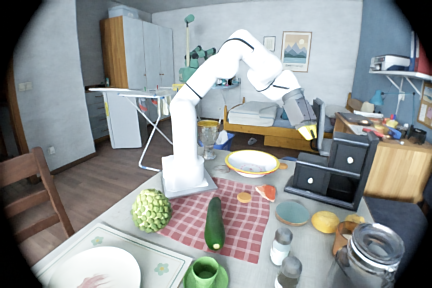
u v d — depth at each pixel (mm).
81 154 2474
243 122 3079
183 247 448
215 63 589
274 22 3571
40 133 1945
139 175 2214
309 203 607
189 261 409
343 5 3060
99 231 474
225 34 3966
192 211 568
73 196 1784
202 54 3163
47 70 1908
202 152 982
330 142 1961
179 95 695
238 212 567
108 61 3398
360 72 3040
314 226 501
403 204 1037
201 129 844
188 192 636
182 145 626
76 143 2387
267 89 699
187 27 3087
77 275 346
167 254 423
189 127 610
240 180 735
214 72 621
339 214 553
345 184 624
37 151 573
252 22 3709
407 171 1148
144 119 3206
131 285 338
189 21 3031
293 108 641
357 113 1949
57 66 2006
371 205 1048
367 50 2741
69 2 1940
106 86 3364
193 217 545
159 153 2812
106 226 492
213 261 370
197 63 3170
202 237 478
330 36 3310
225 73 590
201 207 586
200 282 337
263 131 3035
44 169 593
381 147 1173
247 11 3671
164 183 684
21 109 1715
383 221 917
